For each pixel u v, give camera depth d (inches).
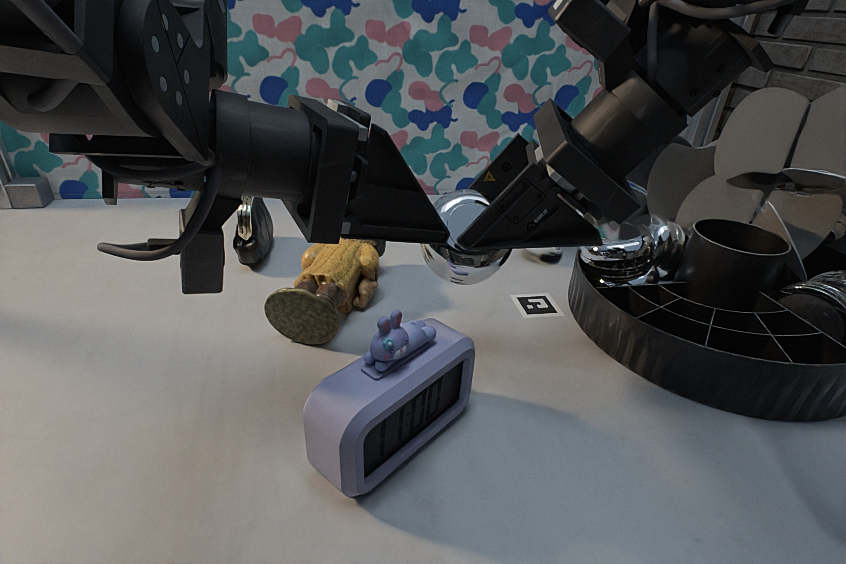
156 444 13.96
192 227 10.38
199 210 10.35
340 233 11.43
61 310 19.34
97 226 26.11
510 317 20.57
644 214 22.70
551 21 28.86
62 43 5.27
